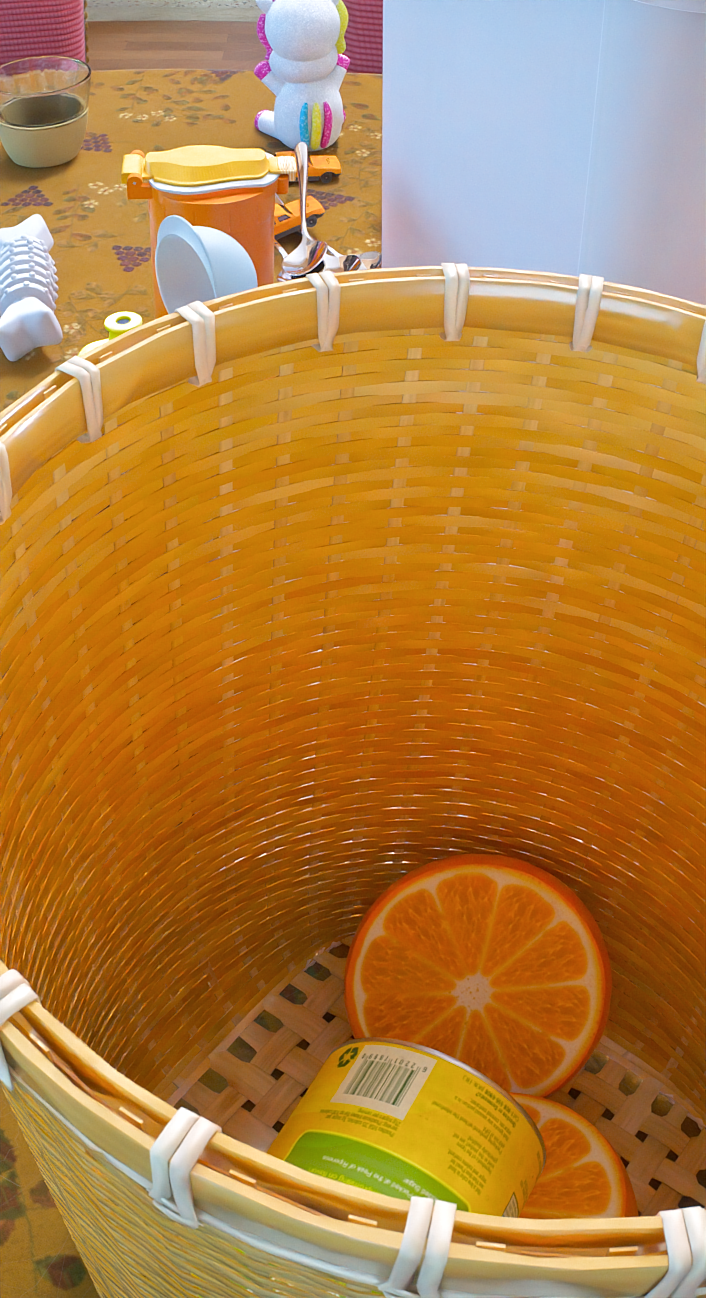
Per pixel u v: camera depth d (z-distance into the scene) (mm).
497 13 635
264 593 402
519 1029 463
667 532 385
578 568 408
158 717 405
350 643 433
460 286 339
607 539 396
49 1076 180
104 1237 257
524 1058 461
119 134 1125
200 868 475
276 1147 365
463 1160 351
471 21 657
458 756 479
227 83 1214
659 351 344
